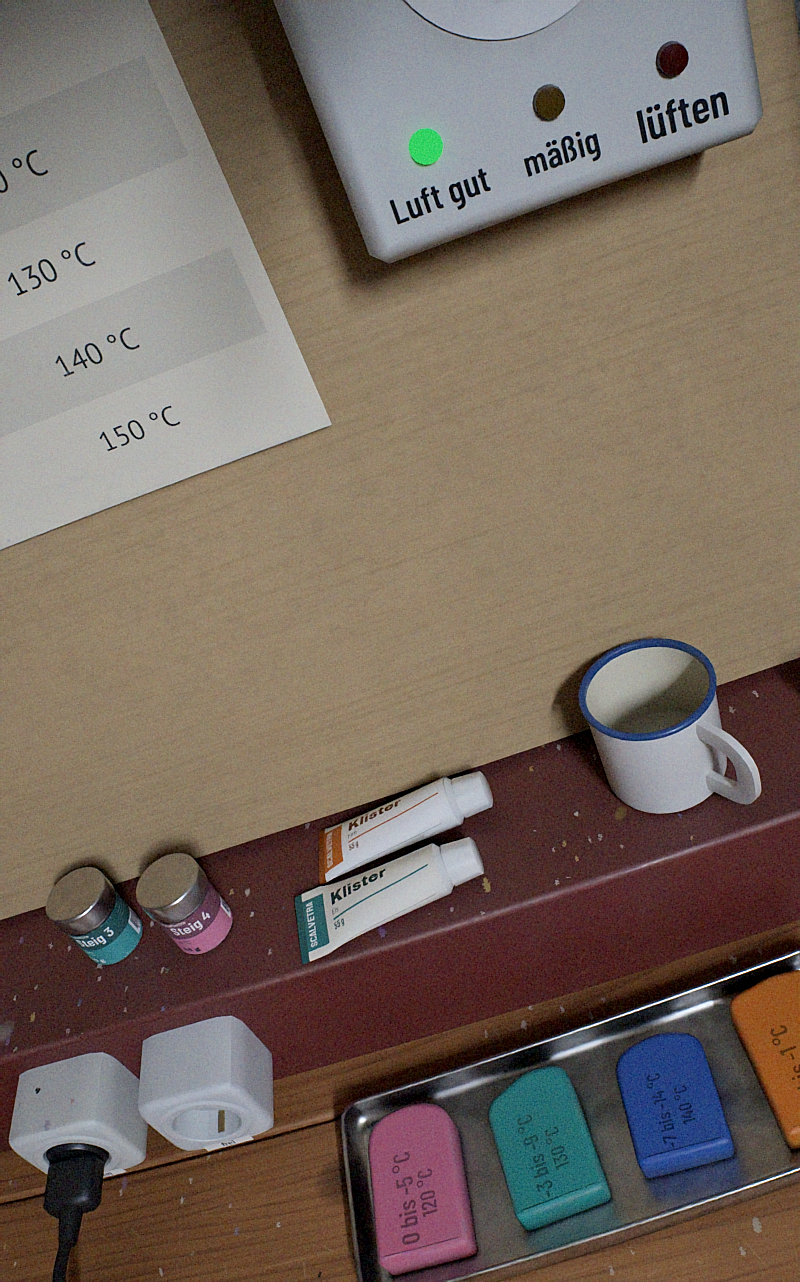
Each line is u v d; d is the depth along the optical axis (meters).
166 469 0.470
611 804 0.577
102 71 0.367
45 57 0.361
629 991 0.598
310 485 0.491
